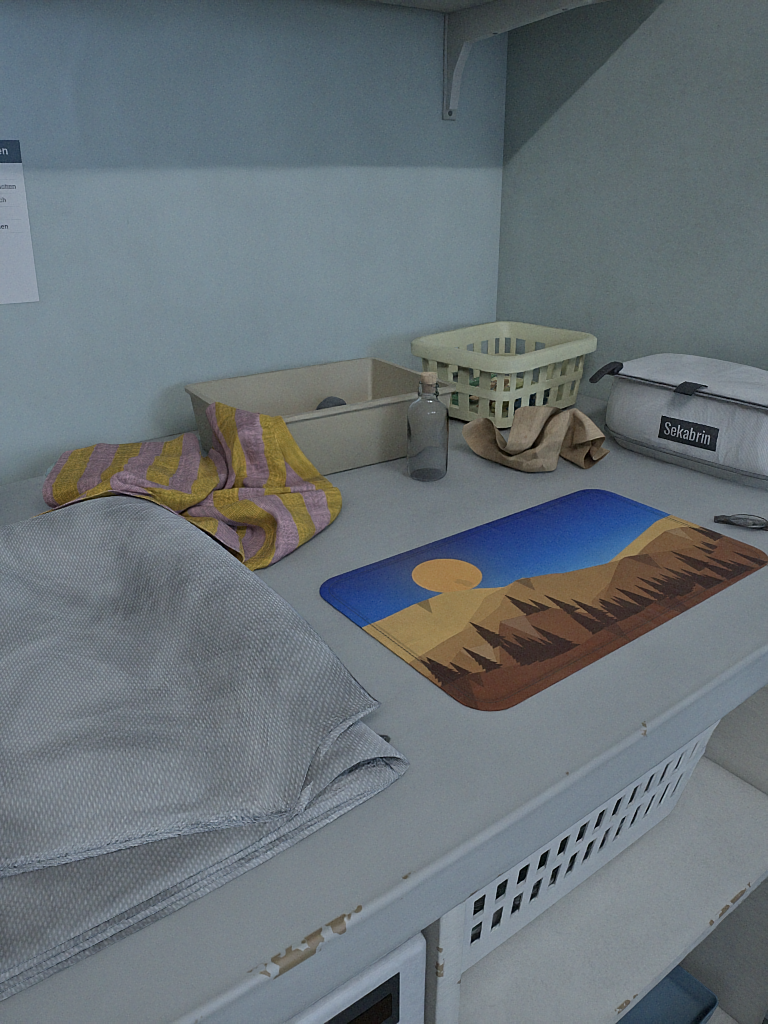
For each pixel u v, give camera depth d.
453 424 0.893
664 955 0.716
